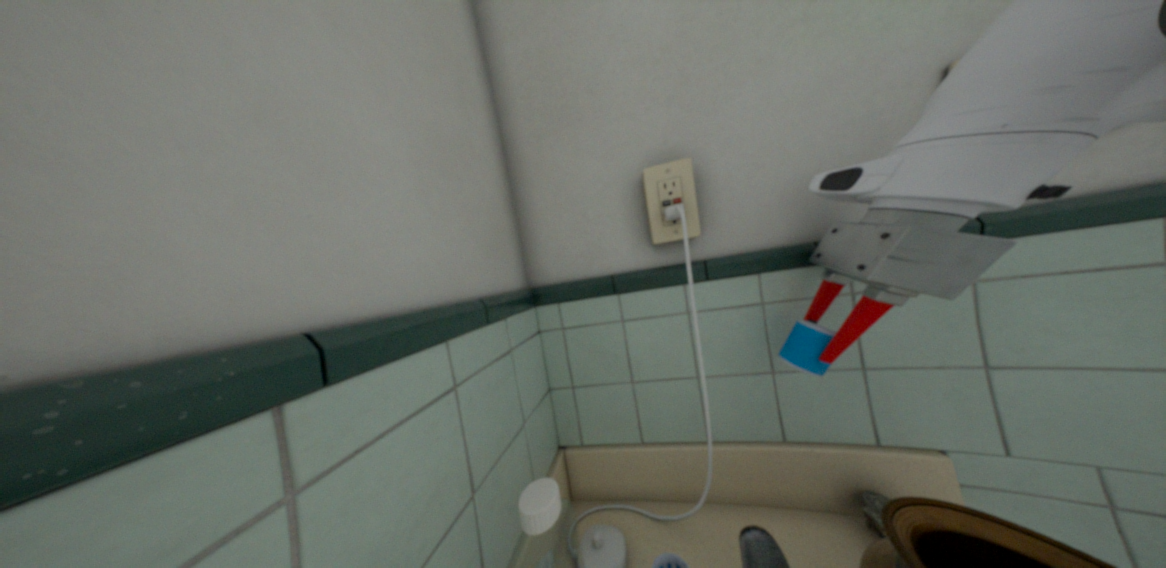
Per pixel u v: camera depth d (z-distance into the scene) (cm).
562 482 44.5
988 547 24.7
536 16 42.8
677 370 42.9
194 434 12.3
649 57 40.4
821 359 31.8
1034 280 35.0
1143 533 36.2
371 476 18.0
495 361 32.8
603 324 44.5
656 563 31.1
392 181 23.5
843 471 39.0
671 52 39.9
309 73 19.5
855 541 36.6
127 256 12.5
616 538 37.7
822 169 37.9
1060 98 22.3
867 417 38.9
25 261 11.2
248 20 17.5
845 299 37.9
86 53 13.1
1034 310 35.3
